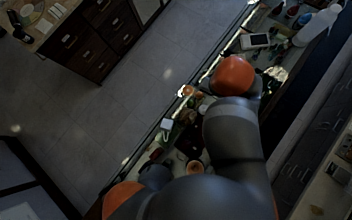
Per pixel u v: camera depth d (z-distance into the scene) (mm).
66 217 1550
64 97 2062
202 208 177
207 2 2109
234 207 184
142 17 1858
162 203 216
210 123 315
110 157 1794
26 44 1142
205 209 176
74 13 1222
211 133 304
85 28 1366
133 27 1829
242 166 269
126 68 2039
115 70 2054
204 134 326
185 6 2141
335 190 1029
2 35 2465
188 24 2068
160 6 1995
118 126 1868
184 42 2014
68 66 1452
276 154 1576
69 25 1245
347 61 1692
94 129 1901
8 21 1223
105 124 1897
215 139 296
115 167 1760
